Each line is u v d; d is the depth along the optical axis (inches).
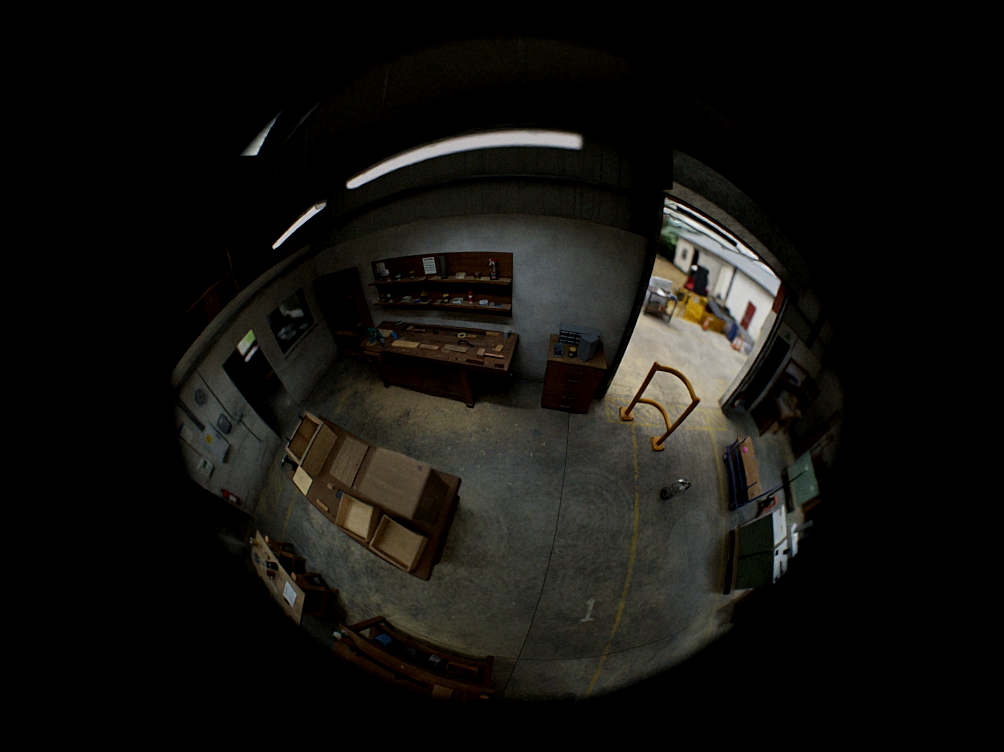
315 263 98.21
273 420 94.18
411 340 108.26
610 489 84.16
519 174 59.24
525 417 115.98
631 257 71.52
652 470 87.89
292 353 97.83
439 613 37.93
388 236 84.14
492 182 67.26
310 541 44.24
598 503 79.79
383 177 63.81
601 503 79.58
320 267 100.68
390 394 125.22
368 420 109.87
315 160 30.89
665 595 31.37
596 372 92.59
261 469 54.99
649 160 37.21
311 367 119.96
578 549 64.35
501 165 60.21
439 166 61.80
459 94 24.95
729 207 25.67
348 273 93.56
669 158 27.00
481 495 84.91
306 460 49.84
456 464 95.59
